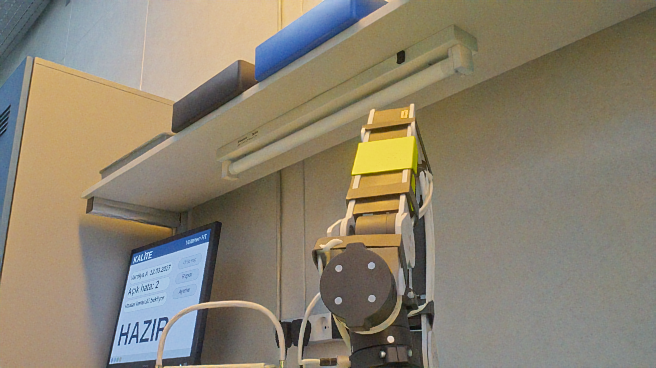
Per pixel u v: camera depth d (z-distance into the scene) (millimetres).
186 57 2120
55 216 1641
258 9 1819
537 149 1028
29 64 1703
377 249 560
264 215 1578
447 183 1156
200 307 1088
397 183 662
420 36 936
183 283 1482
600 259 911
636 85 925
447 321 1091
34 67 1708
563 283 946
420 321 702
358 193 661
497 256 1043
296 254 1448
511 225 1035
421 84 961
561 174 986
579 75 998
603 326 888
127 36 2597
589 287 915
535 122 1042
